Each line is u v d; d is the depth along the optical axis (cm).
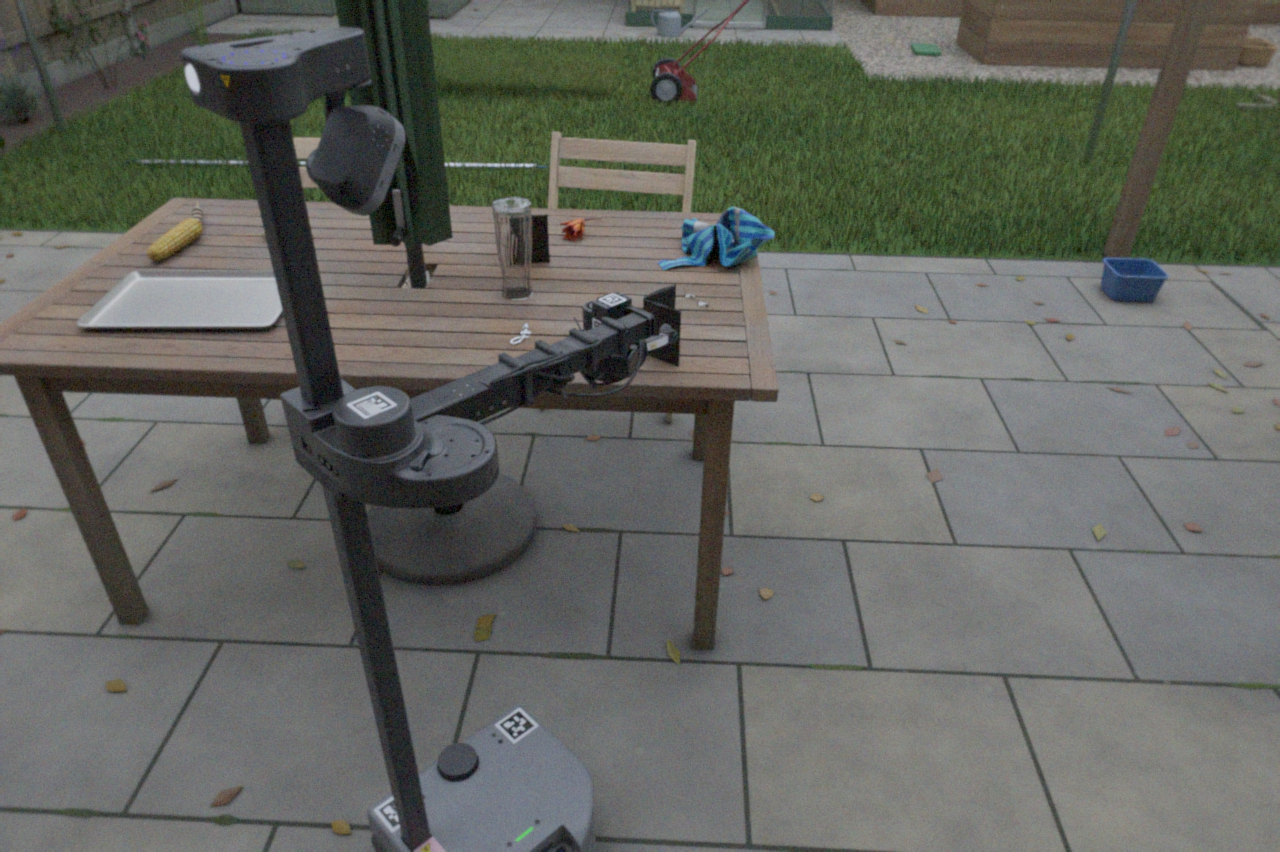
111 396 301.4
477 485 102.9
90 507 196.6
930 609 224.1
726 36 822.5
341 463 100.8
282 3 871.4
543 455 276.4
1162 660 211.2
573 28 845.4
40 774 182.6
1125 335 346.6
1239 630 219.4
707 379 169.6
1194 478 270.8
